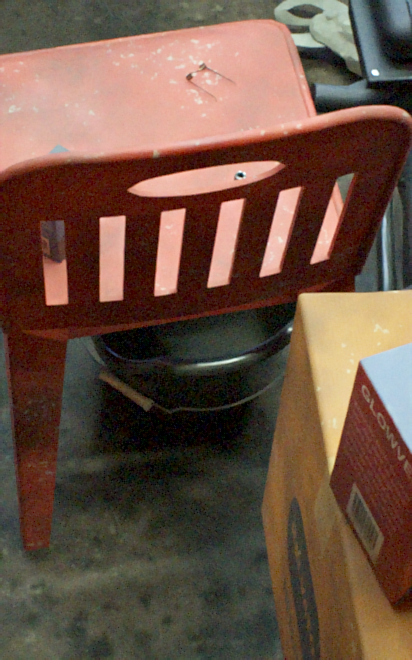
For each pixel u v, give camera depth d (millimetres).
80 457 2030
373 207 1529
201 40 1889
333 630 847
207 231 1459
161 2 2530
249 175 1766
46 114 1815
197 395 1945
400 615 787
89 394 2087
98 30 2490
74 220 1394
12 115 1811
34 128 1802
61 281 1670
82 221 1397
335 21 2410
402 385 715
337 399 861
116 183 1333
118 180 1328
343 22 2398
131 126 1811
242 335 2141
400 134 1389
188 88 1845
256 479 2015
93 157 1283
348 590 801
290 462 965
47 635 1884
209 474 2018
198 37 1894
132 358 2116
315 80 2433
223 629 1892
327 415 855
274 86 1843
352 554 806
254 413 2073
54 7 2519
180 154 1293
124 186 1341
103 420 2063
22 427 1770
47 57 1872
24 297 1555
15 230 1406
